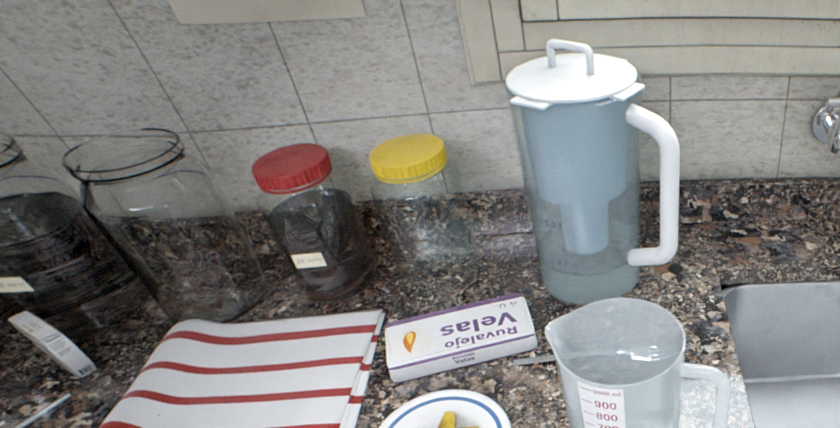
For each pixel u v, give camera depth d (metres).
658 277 0.797
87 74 0.648
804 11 0.677
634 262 0.730
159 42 0.633
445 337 0.686
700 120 0.784
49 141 0.694
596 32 0.678
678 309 0.757
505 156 0.789
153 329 0.721
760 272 0.821
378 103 0.714
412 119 0.735
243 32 0.635
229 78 0.667
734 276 0.822
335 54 0.665
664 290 0.780
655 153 0.813
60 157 0.708
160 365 0.651
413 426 0.614
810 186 0.854
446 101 0.725
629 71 0.608
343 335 0.706
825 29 0.701
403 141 0.679
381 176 0.654
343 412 0.631
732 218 0.881
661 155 0.612
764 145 0.820
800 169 0.852
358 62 0.675
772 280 0.834
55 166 0.715
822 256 0.838
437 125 0.745
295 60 0.663
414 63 0.686
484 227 0.844
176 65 0.651
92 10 0.608
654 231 0.866
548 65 0.605
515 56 0.687
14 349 0.693
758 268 0.817
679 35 0.691
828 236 0.871
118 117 0.683
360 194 0.799
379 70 0.686
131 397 0.614
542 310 0.751
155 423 0.608
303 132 0.726
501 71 0.699
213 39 0.637
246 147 0.728
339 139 0.739
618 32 0.681
